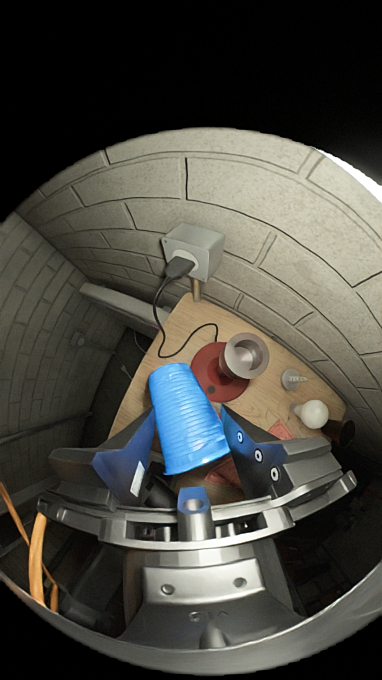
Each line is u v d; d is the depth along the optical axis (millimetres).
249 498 85
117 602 269
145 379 326
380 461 565
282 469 54
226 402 341
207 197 67
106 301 408
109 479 52
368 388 227
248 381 322
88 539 632
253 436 82
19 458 370
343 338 180
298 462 54
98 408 1039
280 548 1137
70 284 353
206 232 121
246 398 343
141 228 134
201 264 156
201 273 177
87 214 74
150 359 323
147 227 132
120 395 1042
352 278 84
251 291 221
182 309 315
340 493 55
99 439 1063
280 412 351
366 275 66
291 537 1234
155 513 53
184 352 326
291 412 346
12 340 217
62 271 271
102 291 397
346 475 58
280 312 233
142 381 326
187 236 120
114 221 111
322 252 82
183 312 316
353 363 210
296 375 335
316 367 328
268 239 105
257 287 203
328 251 76
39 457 551
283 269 140
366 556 572
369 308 97
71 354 605
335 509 1328
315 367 331
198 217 102
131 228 134
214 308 319
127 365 1024
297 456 53
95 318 639
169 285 320
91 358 796
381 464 558
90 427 1048
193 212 95
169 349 323
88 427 1047
